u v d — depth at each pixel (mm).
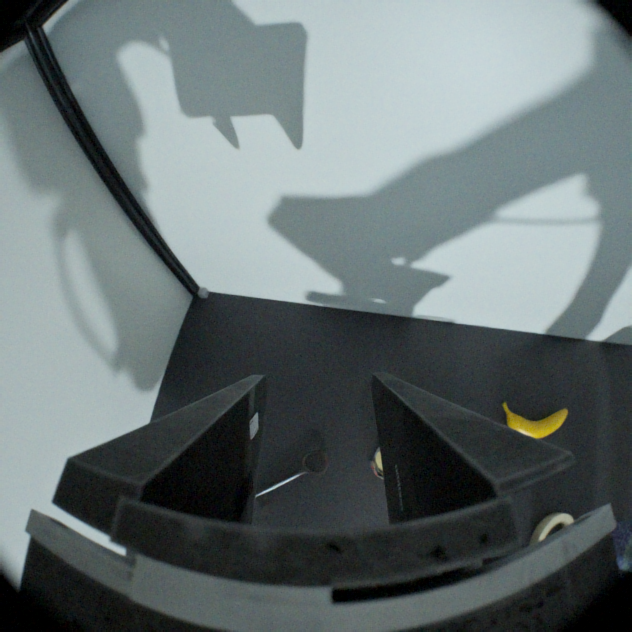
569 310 361
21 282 179
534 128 150
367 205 291
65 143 193
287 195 299
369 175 253
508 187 215
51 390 223
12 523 99
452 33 109
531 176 193
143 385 420
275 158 254
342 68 159
